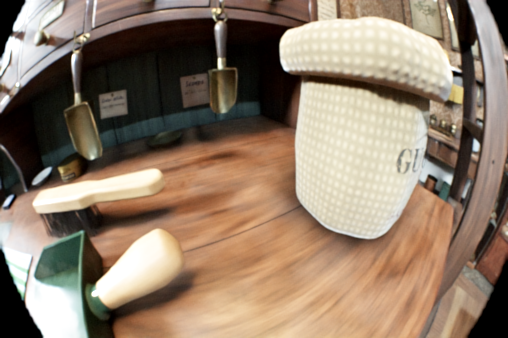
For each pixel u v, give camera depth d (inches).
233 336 2.58
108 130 12.99
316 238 5.17
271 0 8.66
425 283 2.36
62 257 2.25
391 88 2.87
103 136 12.83
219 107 9.23
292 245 5.02
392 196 3.44
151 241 2.87
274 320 2.95
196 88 16.47
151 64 13.39
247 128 16.23
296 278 3.97
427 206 5.20
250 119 19.30
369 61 2.40
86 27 4.20
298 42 3.60
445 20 18.93
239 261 4.56
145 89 13.92
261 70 18.84
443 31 21.94
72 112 4.76
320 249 4.76
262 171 9.22
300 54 3.69
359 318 2.51
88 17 4.00
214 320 2.92
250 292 3.67
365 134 3.46
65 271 2.22
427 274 2.58
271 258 4.64
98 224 4.79
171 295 3.34
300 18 10.19
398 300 2.45
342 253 4.47
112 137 13.44
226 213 6.44
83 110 5.42
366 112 3.34
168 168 9.62
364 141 3.51
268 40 15.01
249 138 13.79
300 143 5.46
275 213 6.40
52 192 3.30
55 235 3.13
